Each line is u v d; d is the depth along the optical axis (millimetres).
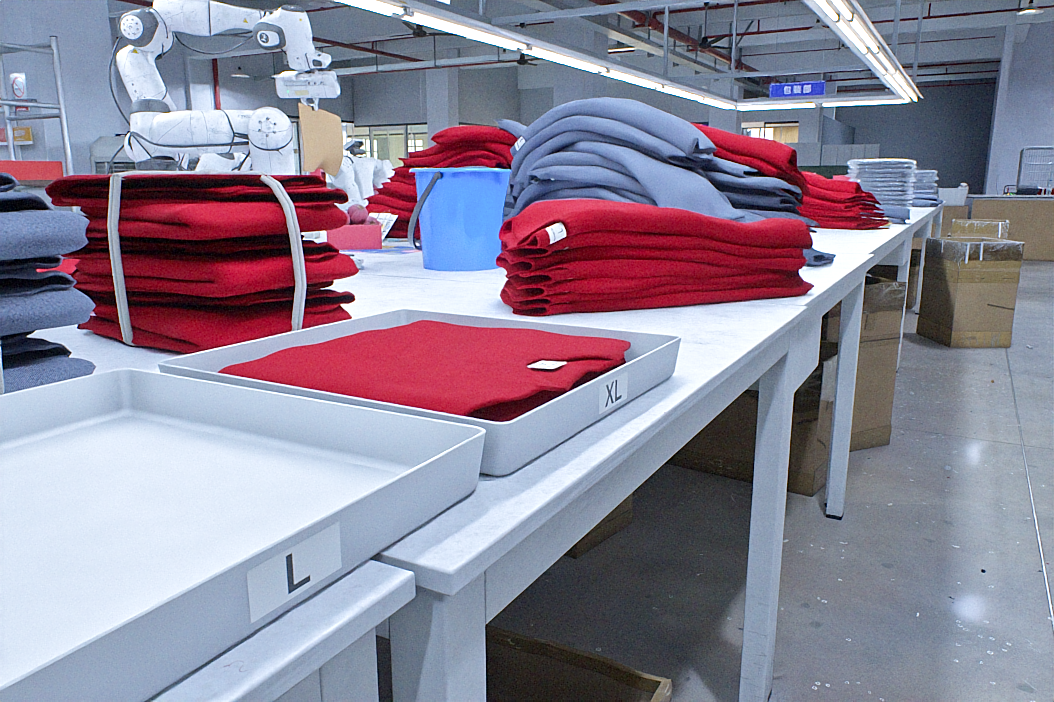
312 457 685
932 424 3763
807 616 2113
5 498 598
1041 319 6565
